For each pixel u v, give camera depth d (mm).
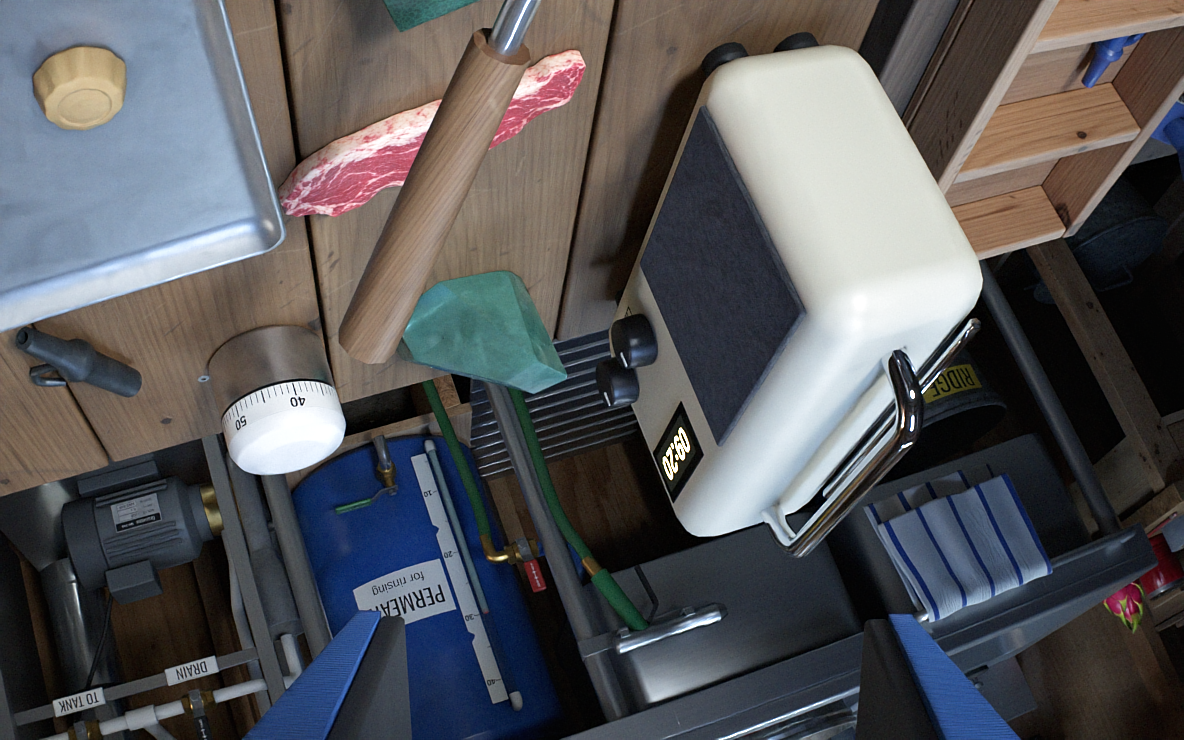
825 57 553
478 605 2063
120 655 2282
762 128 529
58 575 2265
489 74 372
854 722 2080
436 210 406
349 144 527
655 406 695
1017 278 3116
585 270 713
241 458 633
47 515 2149
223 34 430
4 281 523
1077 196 842
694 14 538
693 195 579
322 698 88
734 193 539
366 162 535
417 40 492
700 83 587
